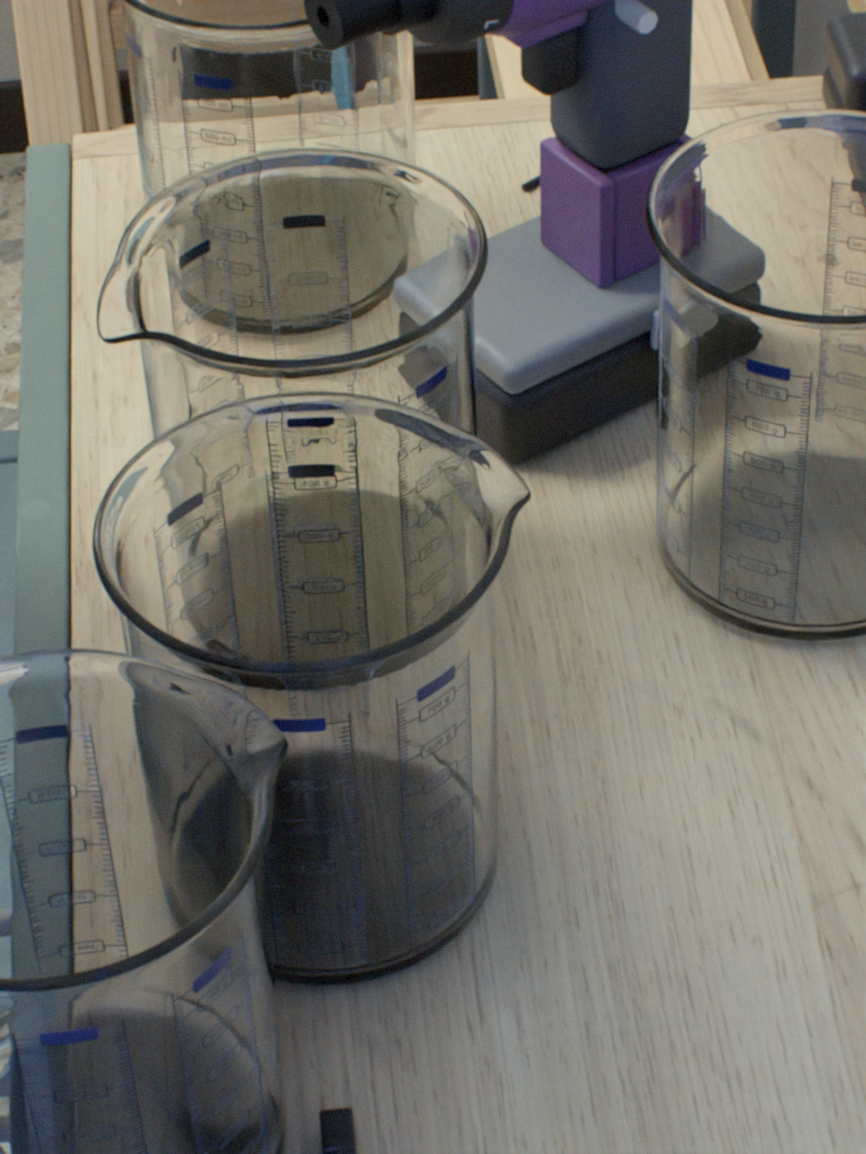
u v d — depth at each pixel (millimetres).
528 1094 766
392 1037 782
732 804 842
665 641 895
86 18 2305
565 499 946
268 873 760
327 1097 768
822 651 889
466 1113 762
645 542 929
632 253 954
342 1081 771
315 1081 772
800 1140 751
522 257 971
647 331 956
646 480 952
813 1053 773
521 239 979
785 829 834
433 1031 783
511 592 914
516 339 937
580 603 909
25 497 959
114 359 1011
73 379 1003
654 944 804
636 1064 772
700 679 882
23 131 2659
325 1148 744
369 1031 784
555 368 937
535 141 1104
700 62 1302
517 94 1319
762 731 864
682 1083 767
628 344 958
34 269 1056
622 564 922
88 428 982
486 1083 769
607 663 888
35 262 1059
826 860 825
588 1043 778
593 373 952
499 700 878
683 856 828
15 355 2443
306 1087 770
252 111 945
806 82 1130
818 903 813
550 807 844
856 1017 781
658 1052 775
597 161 926
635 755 859
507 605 909
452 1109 763
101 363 1009
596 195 931
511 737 866
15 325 2475
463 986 795
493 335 939
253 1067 699
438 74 2661
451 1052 778
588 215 941
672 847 831
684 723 868
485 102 1126
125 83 2634
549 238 969
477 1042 780
